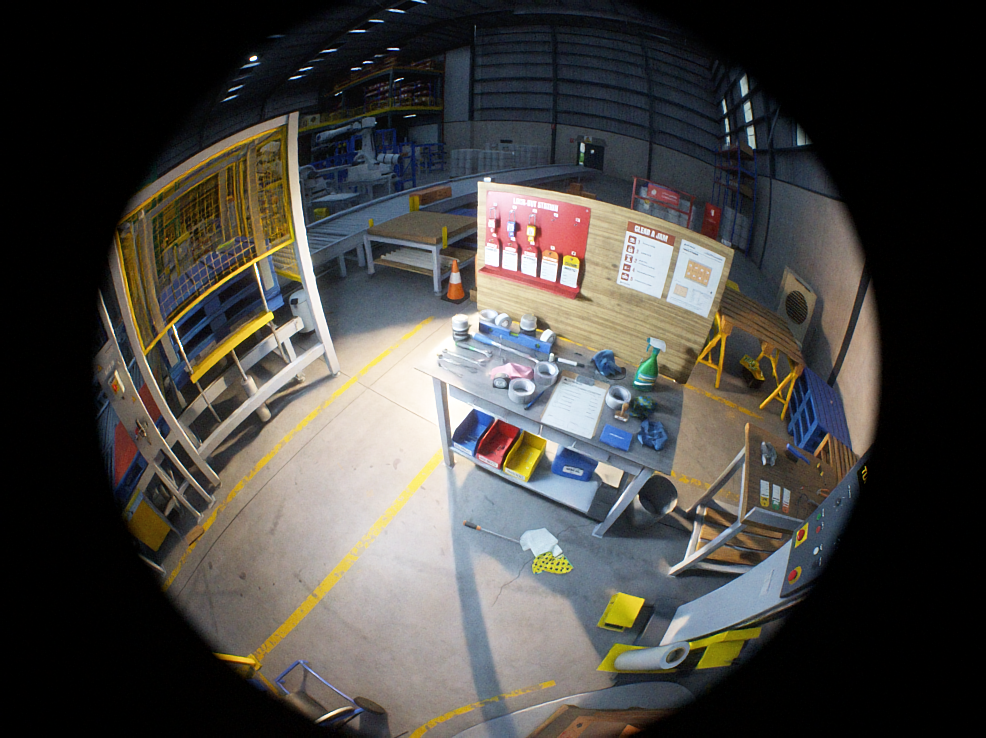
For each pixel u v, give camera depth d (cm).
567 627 123.1
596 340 156.3
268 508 166.6
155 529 82.8
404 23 747.1
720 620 59.7
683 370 137.3
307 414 234.4
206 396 168.4
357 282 408.7
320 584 134.1
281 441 211.5
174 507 123.1
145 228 61.6
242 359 196.1
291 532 157.2
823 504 33.3
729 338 331.0
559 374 148.2
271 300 204.0
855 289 112.7
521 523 176.5
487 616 131.3
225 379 184.2
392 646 110.7
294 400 245.0
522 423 142.4
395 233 357.9
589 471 165.5
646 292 128.1
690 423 230.9
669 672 69.8
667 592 128.8
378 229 370.3
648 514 152.8
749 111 377.6
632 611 117.0
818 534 27.8
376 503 182.8
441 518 178.2
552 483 173.2
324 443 214.6
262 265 181.7
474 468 206.2
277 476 187.7
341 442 216.6
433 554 160.0
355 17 467.3
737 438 213.6
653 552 153.2
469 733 52.3
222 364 258.5
